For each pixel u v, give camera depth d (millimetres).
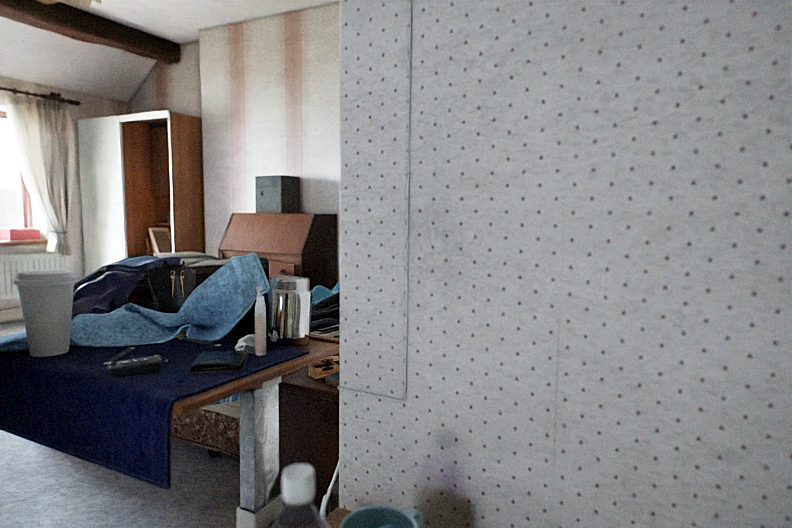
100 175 5100
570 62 740
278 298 1040
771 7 632
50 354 966
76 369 885
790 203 638
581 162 743
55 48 4703
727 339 679
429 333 876
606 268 739
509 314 809
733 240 667
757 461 675
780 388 657
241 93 4639
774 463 667
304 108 4336
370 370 937
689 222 688
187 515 1800
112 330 1066
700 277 687
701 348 693
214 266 2863
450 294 853
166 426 747
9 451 2269
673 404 714
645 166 706
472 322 839
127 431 788
